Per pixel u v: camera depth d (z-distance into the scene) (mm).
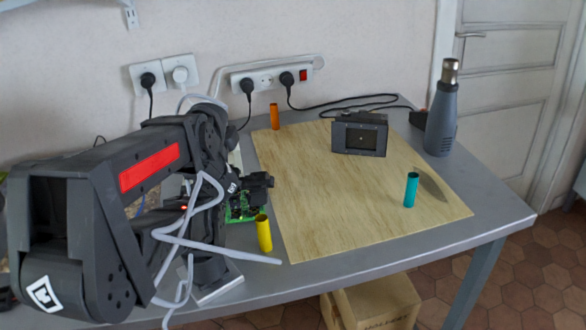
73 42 791
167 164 357
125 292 240
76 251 209
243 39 901
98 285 208
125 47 835
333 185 721
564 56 1315
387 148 819
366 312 961
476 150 1492
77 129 916
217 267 507
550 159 1594
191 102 900
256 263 570
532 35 1225
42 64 796
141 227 301
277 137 897
